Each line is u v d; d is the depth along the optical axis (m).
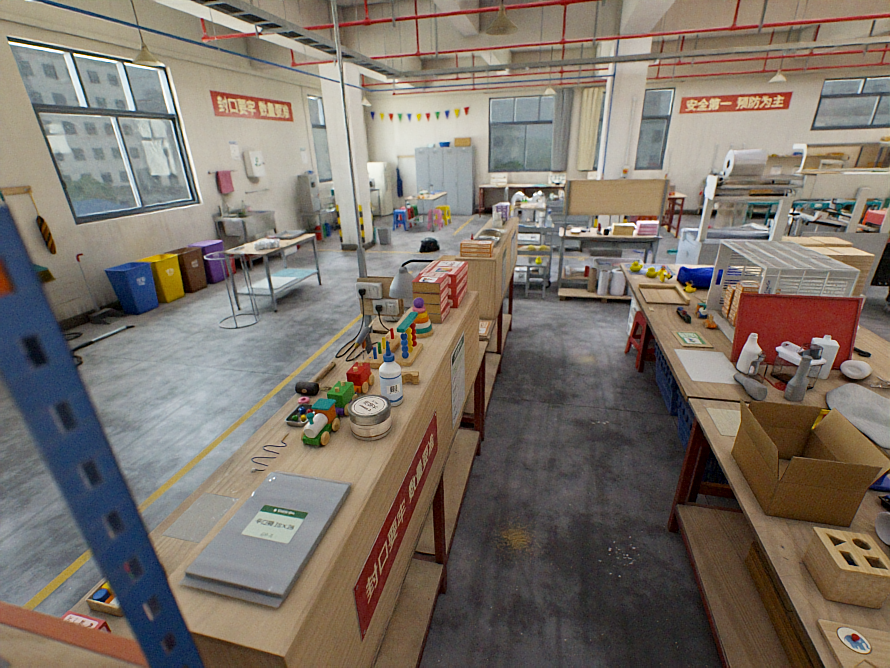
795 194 4.470
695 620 1.772
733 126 10.224
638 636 1.721
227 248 7.313
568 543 2.129
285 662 0.603
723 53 5.761
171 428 3.120
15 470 2.748
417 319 1.563
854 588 1.045
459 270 1.854
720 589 1.691
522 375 3.685
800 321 2.137
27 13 4.375
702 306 2.812
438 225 10.785
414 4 6.592
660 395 3.335
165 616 0.389
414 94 11.560
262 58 7.443
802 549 1.214
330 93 7.336
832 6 5.516
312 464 0.960
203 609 0.662
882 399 1.821
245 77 7.440
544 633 1.742
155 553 0.374
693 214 11.163
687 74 10.037
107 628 1.018
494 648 1.696
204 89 6.606
